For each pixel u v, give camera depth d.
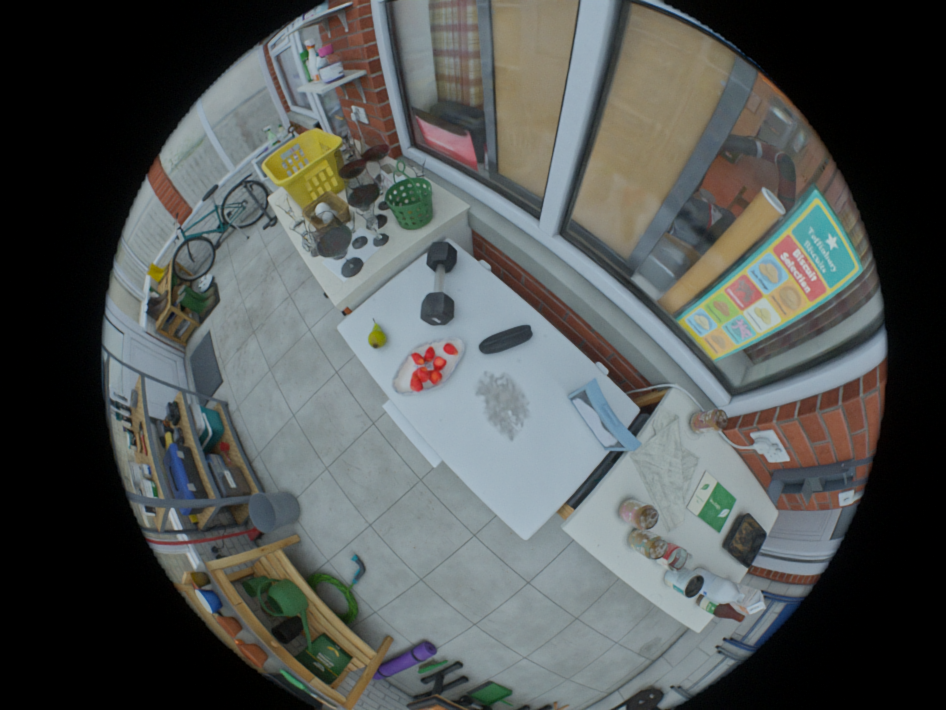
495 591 1.246
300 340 1.713
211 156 1.854
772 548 0.907
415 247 0.881
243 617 0.444
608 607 1.188
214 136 1.108
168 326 1.491
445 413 0.747
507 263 1.043
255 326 1.747
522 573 1.287
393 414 0.761
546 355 0.805
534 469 0.703
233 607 0.436
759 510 0.584
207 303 1.756
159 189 0.817
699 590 0.436
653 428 0.689
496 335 0.779
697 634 0.918
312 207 0.865
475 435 0.730
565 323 1.040
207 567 0.484
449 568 1.290
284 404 1.563
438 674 0.966
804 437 0.386
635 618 1.140
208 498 0.869
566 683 0.957
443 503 1.417
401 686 0.914
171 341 1.479
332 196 0.880
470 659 1.061
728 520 0.587
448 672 0.983
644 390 0.912
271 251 1.997
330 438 1.509
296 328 1.742
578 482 0.691
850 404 0.221
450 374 0.752
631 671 0.946
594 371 0.792
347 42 0.480
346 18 0.334
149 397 0.948
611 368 0.997
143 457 0.531
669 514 0.608
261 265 1.947
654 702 0.455
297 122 1.564
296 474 1.420
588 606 1.199
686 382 0.735
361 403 1.586
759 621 0.516
